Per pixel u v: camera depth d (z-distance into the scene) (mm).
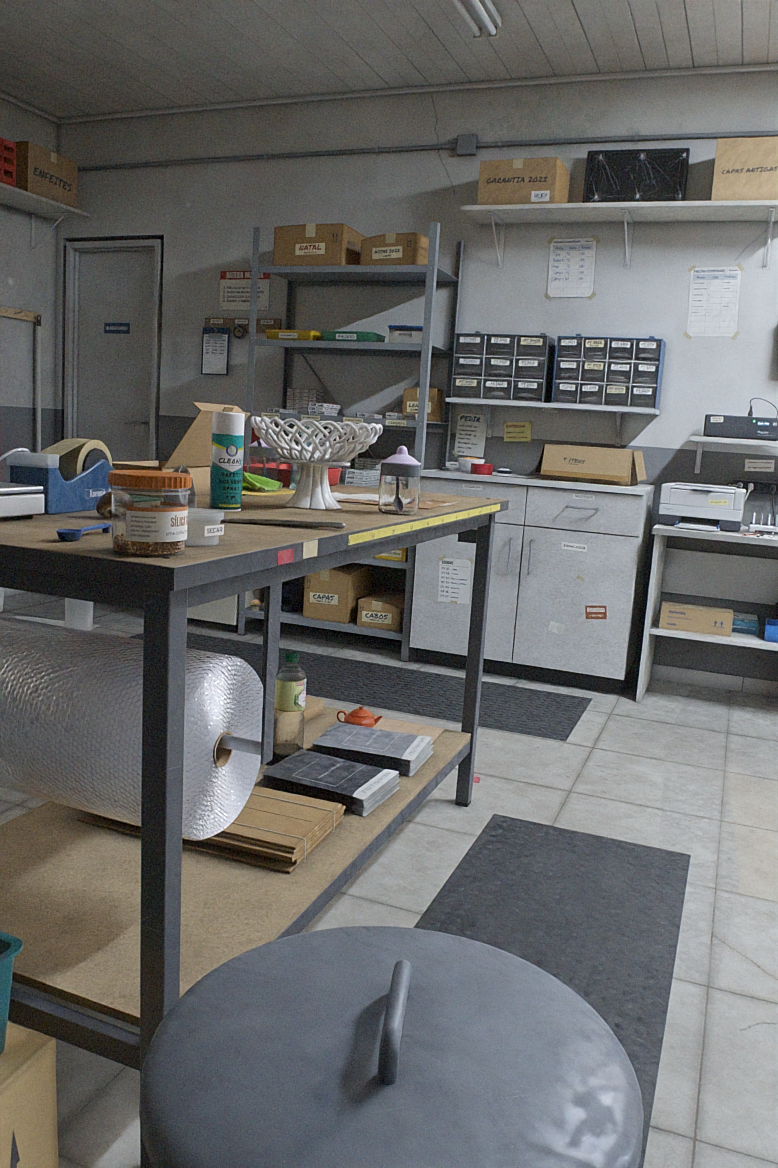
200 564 1103
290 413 4285
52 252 5109
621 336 4065
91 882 1627
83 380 5255
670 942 1960
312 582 4406
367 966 848
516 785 2816
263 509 1803
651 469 4097
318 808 1898
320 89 4339
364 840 1871
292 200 4559
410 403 4335
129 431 5184
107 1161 1280
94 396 5242
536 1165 629
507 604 3977
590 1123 674
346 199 4453
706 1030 1667
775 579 3941
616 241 4016
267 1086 684
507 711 3559
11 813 2384
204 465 2037
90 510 1591
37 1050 1123
